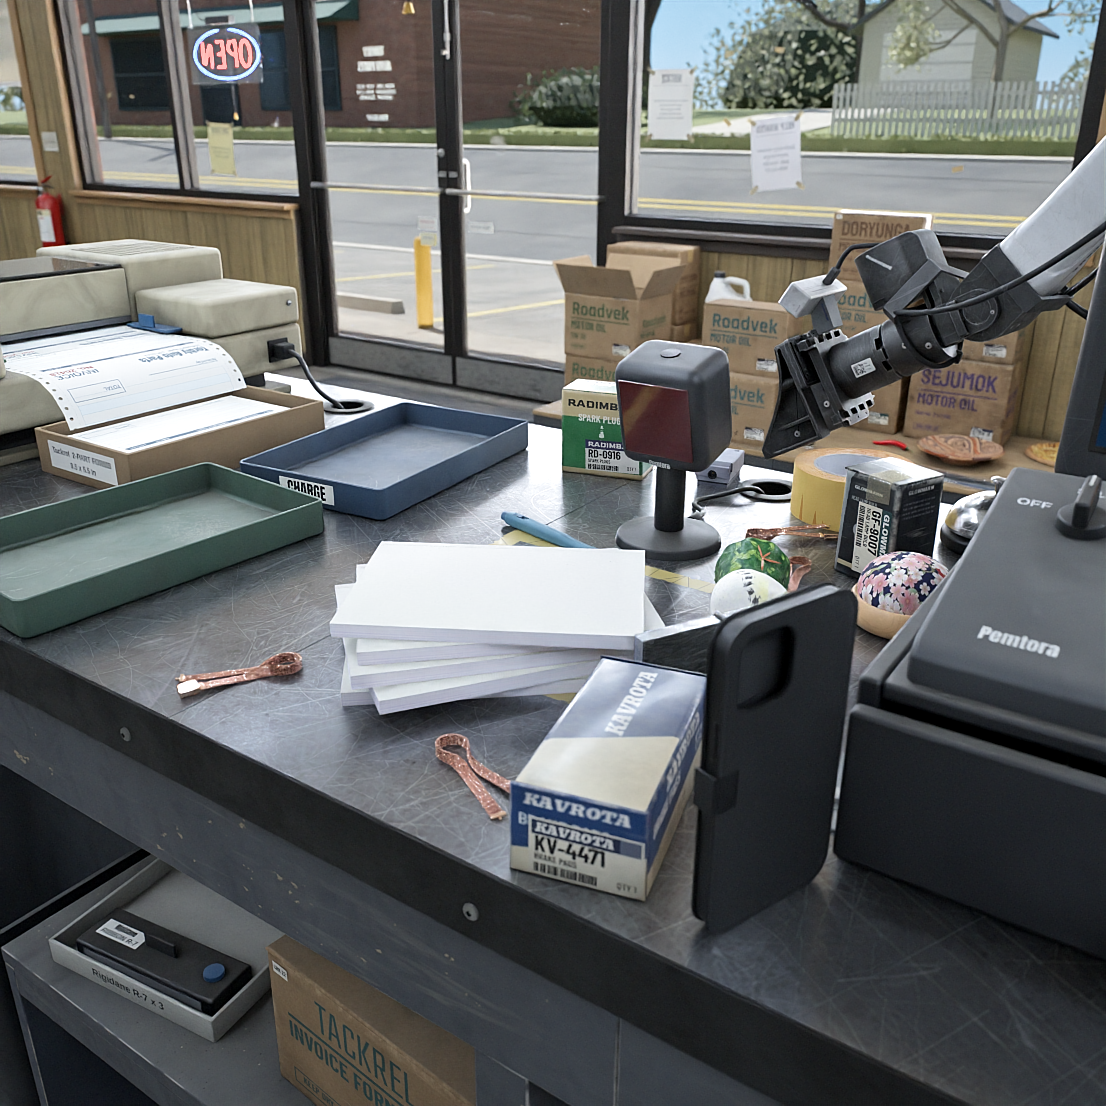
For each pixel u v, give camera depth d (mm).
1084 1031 453
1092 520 555
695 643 688
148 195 6507
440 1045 853
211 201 6126
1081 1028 455
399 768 635
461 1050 848
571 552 814
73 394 1148
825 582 484
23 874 1574
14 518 943
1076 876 468
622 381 905
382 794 610
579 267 3965
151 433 1176
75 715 759
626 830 514
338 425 1221
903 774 501
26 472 1161
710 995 480
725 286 4273
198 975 1097
